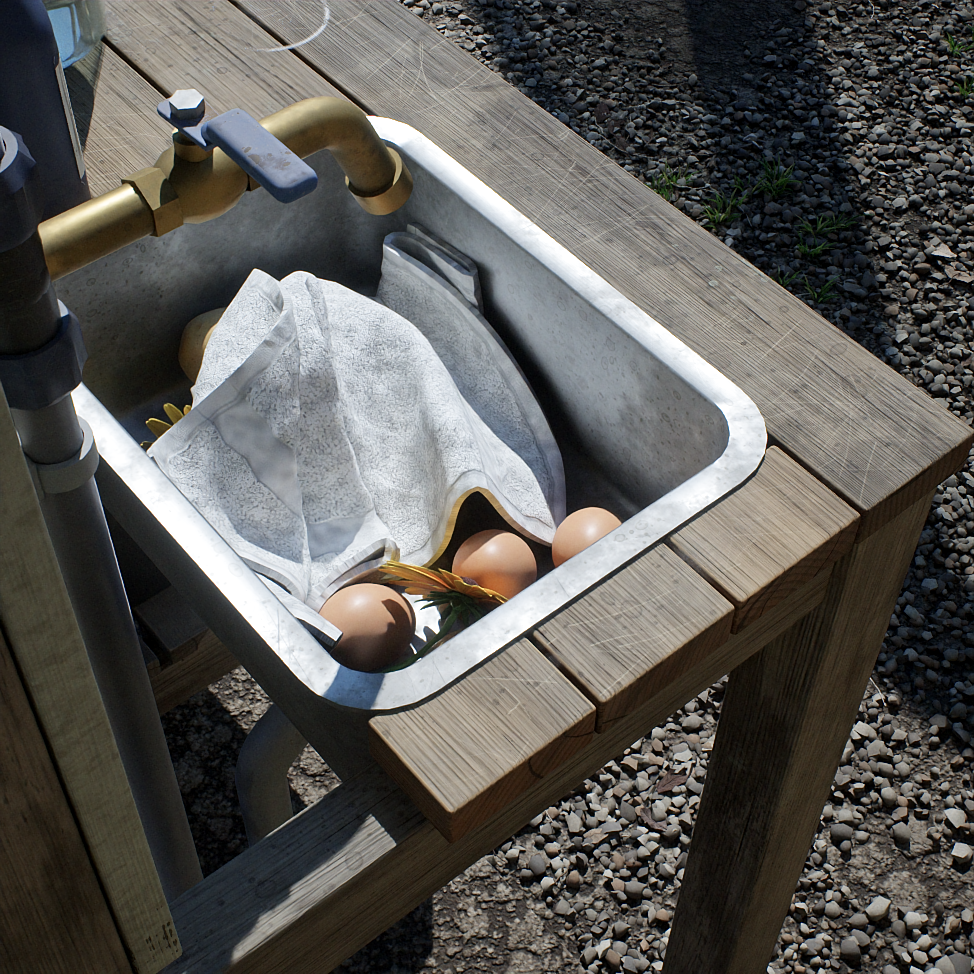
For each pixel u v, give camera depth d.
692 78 2.212
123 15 1.005
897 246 2.005
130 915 0.532
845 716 0.974
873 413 0.800
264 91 0.958
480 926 1.426
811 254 2.003
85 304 0.874
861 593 0.847
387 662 0.815
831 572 0.831
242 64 0.974
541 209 0.894
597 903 1.455
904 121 2.165
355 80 0.966
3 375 0.608
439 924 1.427
